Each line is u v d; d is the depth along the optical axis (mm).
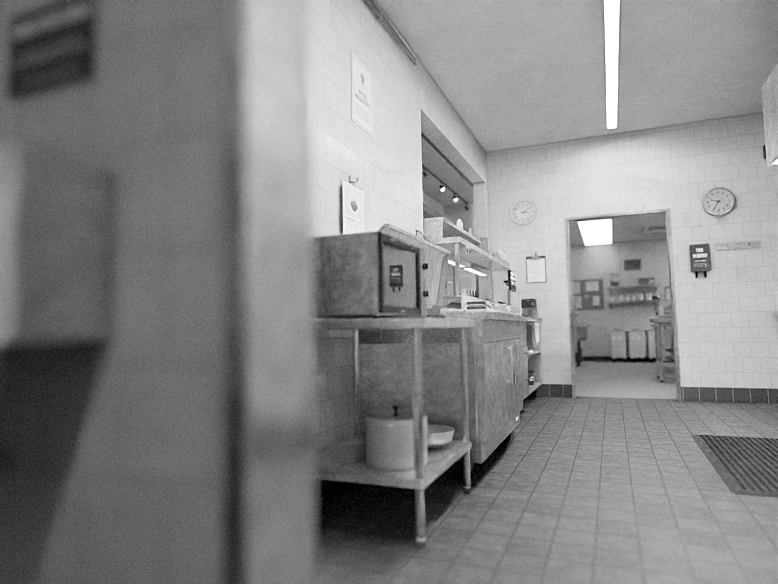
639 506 2411
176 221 722
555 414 4974
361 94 3265
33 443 804
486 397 2757
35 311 656
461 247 4341
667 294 11887
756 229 5522
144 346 731
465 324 2571
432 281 3968
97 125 792
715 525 2167
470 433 2742
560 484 2769
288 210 761
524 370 4912
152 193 742
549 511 2368
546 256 6310
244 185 673
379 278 2118
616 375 8727
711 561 1840
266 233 709
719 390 5555
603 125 5854
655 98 5180
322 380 2681
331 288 2193
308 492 776
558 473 2977
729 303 5574
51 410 793
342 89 3038
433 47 4164
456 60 4372
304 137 811
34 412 807
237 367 660
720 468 2985
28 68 854
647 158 5956
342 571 1817
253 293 677
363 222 3157
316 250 2231
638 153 5995
